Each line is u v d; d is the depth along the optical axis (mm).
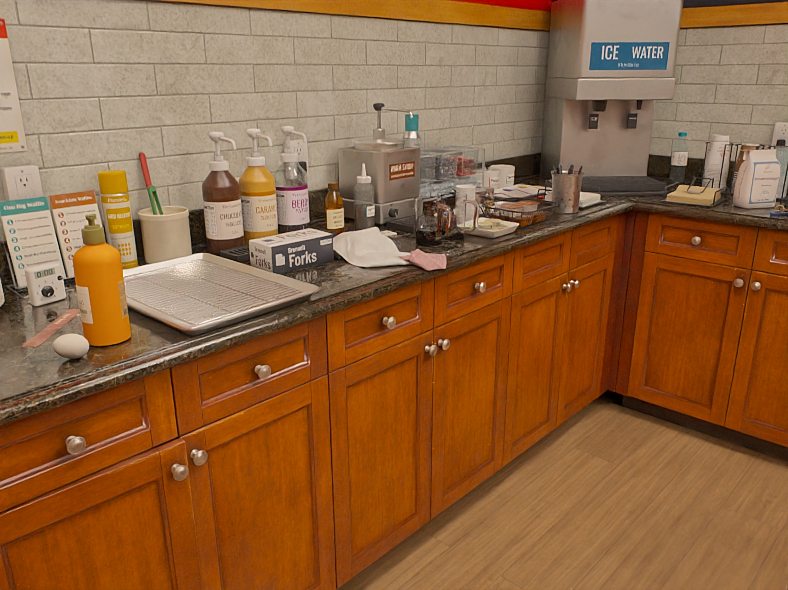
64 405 1083
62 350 1119
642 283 2581
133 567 1241
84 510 1141
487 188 2234
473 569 1934
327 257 1709
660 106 2969
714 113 2824
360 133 2271
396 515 1859
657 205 2455
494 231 1932
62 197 1541
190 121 1800
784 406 2339
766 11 2599
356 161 2093
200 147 1839
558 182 2272
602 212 2346
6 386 1044
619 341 2711
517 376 2202
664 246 2488
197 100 1802
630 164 2808
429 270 1678
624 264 2617
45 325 1297
